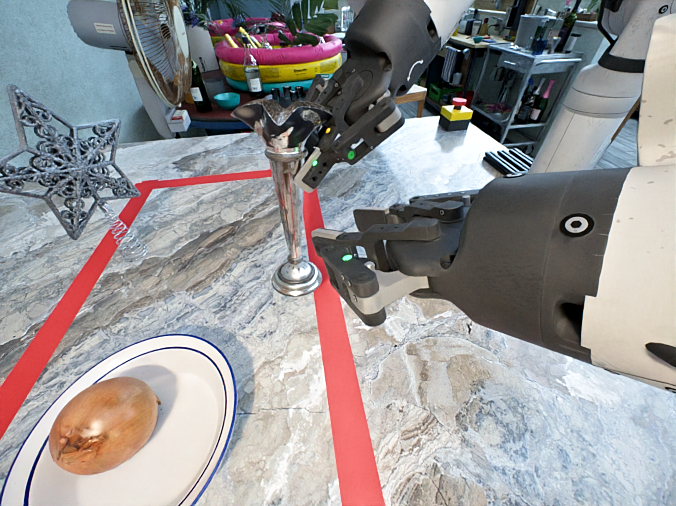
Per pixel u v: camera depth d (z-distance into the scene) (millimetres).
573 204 88
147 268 442
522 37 2253
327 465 256
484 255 104
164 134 1106
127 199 590
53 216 549
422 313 372
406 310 376
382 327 358
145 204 575
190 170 680
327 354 333
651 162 90
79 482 240
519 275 95
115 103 1426
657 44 79
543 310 92
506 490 241
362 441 268
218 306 386
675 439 265
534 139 2481
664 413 281
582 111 443
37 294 407
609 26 404
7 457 264
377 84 219
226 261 450
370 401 294
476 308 114
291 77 1536
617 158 2497
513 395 296
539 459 256
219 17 4132
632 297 74
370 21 210
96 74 1314
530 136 2531
